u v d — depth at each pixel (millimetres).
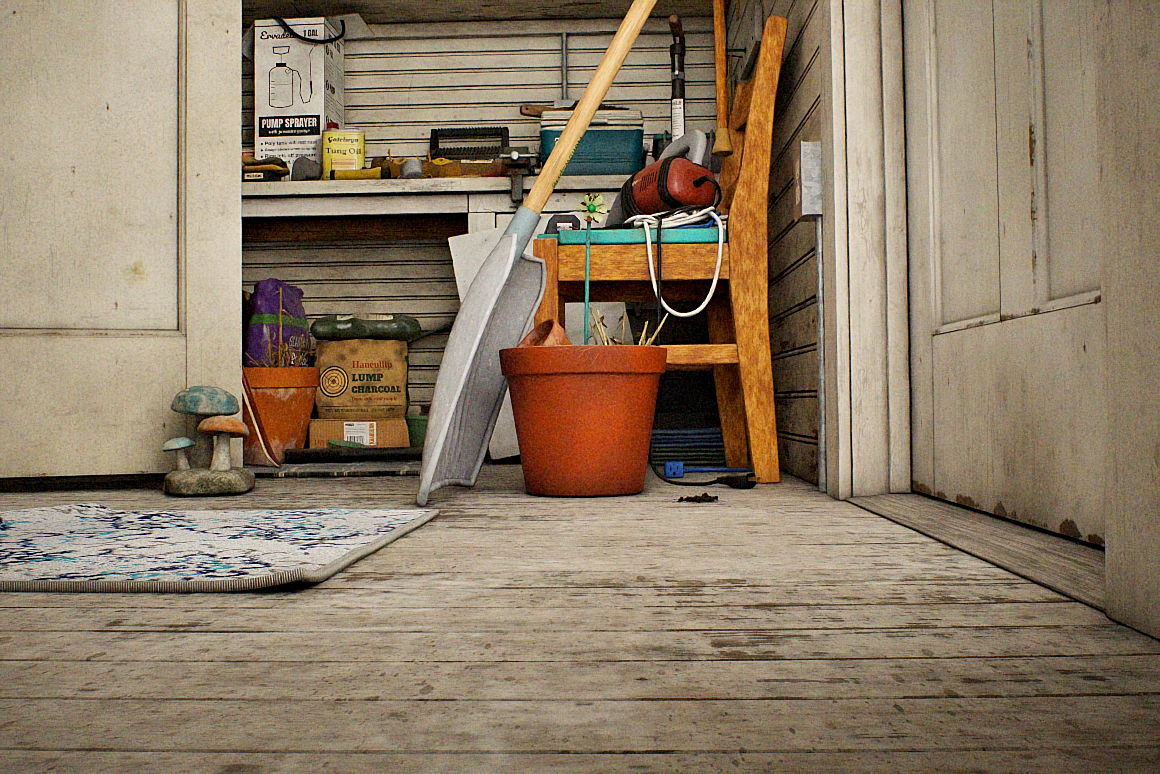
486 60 3263
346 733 501
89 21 1953
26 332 1899
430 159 2979
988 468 1271
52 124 1928
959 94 1392
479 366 1893
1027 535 1096
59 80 1933
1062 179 1077
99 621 765
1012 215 1184
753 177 1972
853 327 1611
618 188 2820
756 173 1972
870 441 1608
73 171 1939
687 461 2525
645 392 1740
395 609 804
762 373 1966
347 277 3264
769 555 1061
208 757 467
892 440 1594
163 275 1991
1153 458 667
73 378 1923
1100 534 975
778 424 2327
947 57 1439
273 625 749
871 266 1612
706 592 862
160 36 1996
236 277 2026
